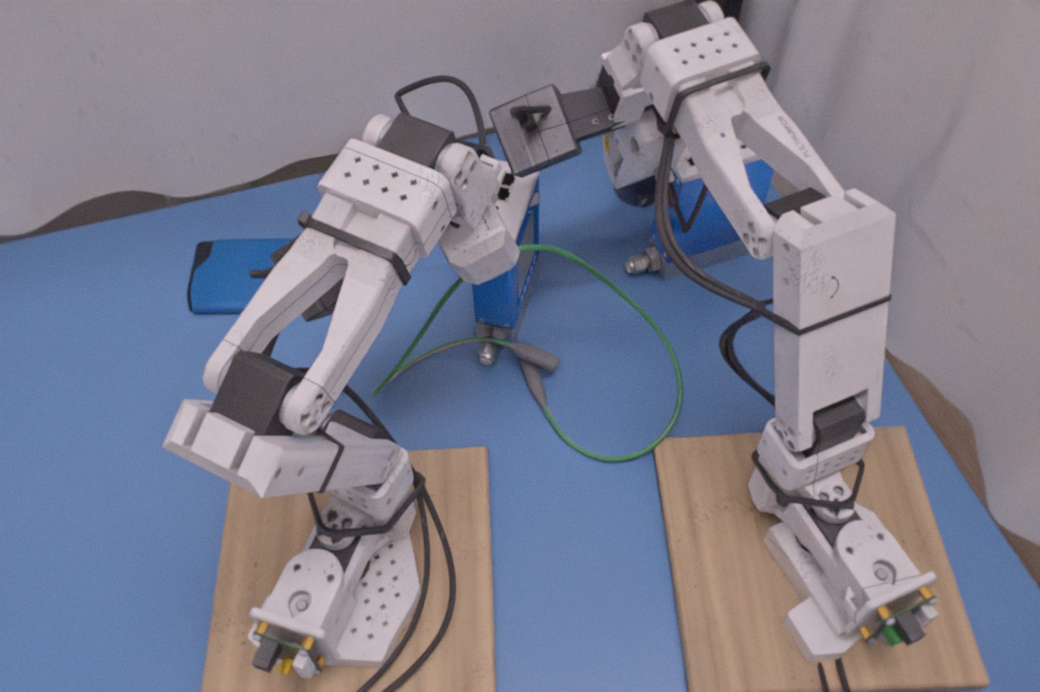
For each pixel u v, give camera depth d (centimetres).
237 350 42.9
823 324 48.6
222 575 62.8
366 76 79.8
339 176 44.8
